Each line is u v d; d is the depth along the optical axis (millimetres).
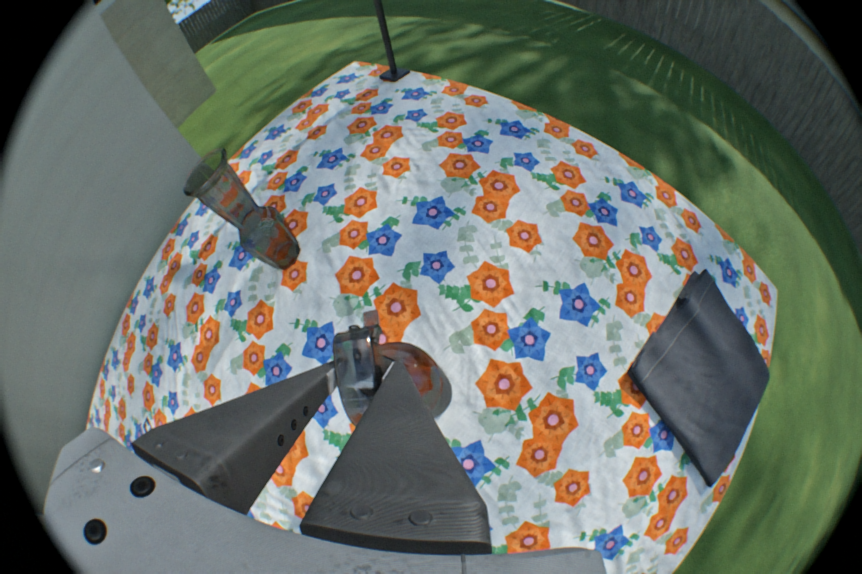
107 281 461
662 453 302
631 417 330
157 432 56
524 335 387
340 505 51
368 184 502
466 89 590
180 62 1770
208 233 518
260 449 76
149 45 1184
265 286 451
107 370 429
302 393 113
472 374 376
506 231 443
